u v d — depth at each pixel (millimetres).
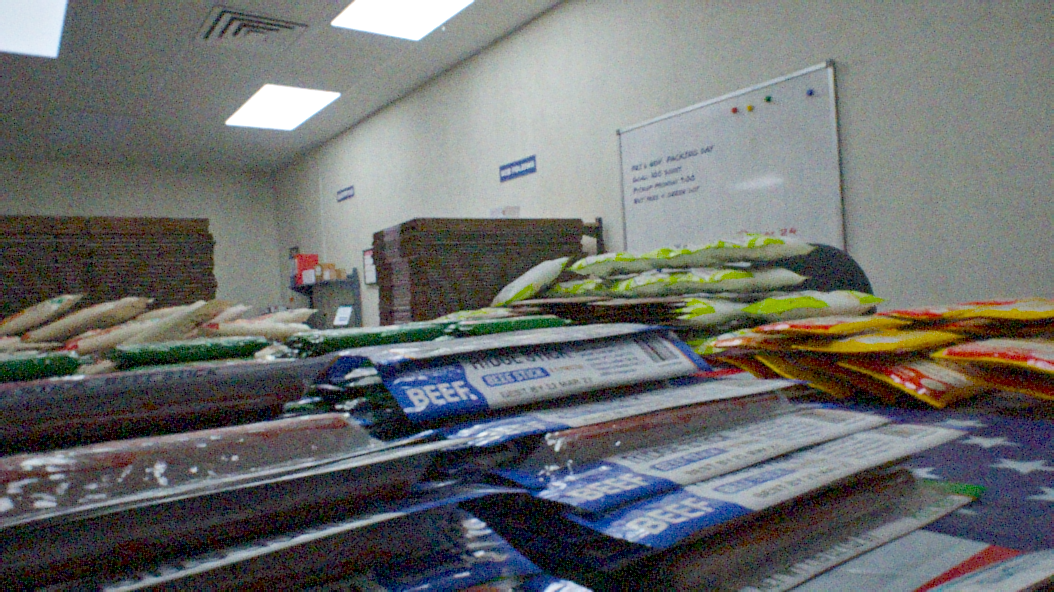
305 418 264
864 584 277
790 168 2926
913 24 2525
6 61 4442
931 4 2474
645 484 300
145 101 5415
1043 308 778
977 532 325
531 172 4361
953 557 298
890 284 2636
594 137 3894
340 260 6891
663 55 3467
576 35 3971
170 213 7743
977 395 686
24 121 5741
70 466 188
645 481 304
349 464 226
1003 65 2308
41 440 352
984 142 2363
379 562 225
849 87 2725
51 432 326
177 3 3777
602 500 280
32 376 497
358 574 226
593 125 3895
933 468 437
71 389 328
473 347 446
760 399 431
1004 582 217
